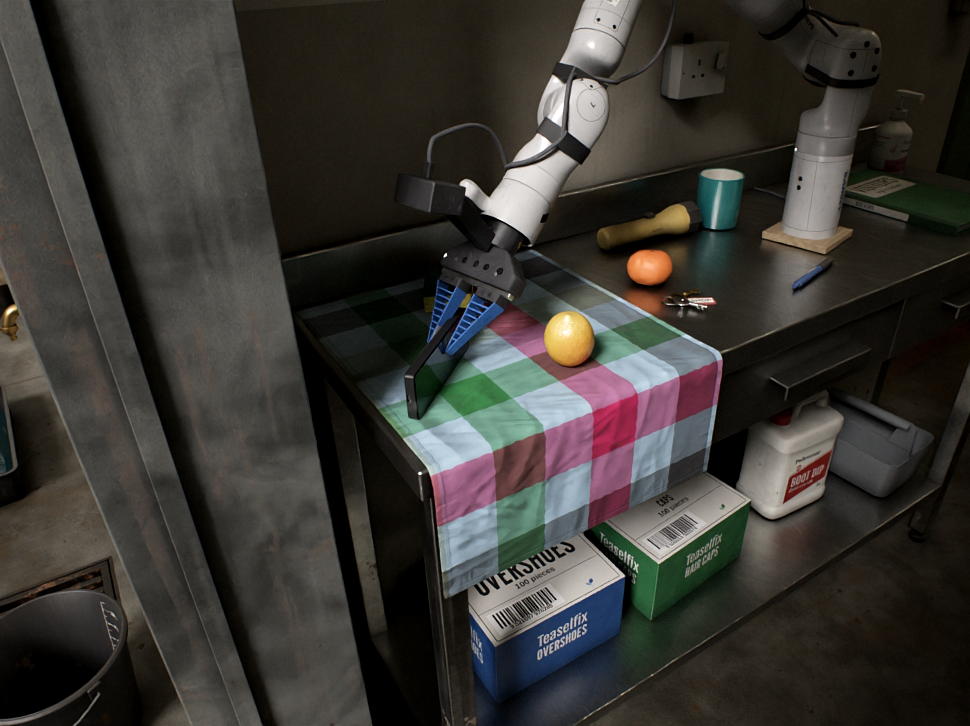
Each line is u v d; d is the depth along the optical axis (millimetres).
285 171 977
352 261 1068
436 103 1053
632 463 898
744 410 1050
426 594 1471
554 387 851
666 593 1390
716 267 1146
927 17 1592
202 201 555
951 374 2512
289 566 760
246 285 604
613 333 963
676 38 1237
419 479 727
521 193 839
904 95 1482
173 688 1512
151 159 523
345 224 1058
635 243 1242
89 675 1498
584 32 854
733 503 1452
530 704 1252
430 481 734
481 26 1038
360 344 952
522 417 798
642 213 1346
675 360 896
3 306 3182
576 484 856
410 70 1010
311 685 858
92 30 470
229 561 715
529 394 839
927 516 1774
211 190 556
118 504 625
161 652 718
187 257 568
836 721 1413
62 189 490
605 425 837
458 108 1075
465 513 772
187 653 736
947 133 1845
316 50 931
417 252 1121
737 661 1541
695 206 1250
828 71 1073
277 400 667
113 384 578
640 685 1285
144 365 586
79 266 517
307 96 950
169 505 639
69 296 533
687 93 1243
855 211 1363
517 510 818
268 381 653
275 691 829
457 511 764
